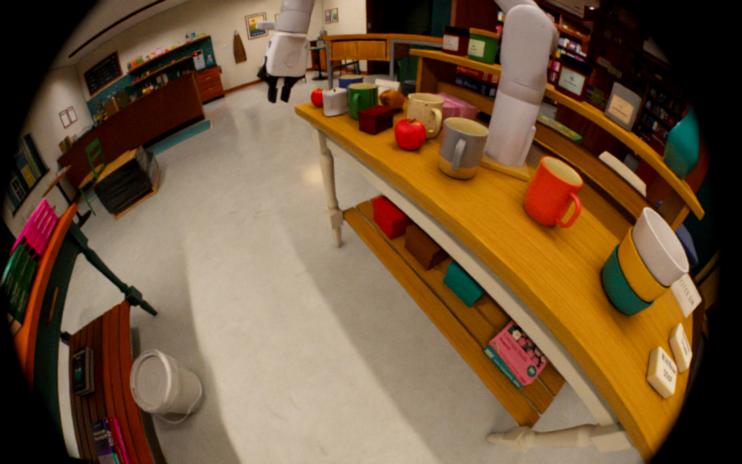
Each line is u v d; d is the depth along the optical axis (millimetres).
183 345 887
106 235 1432
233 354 885
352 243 1283
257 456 609
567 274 260
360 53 1210
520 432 458
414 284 858
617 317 203
